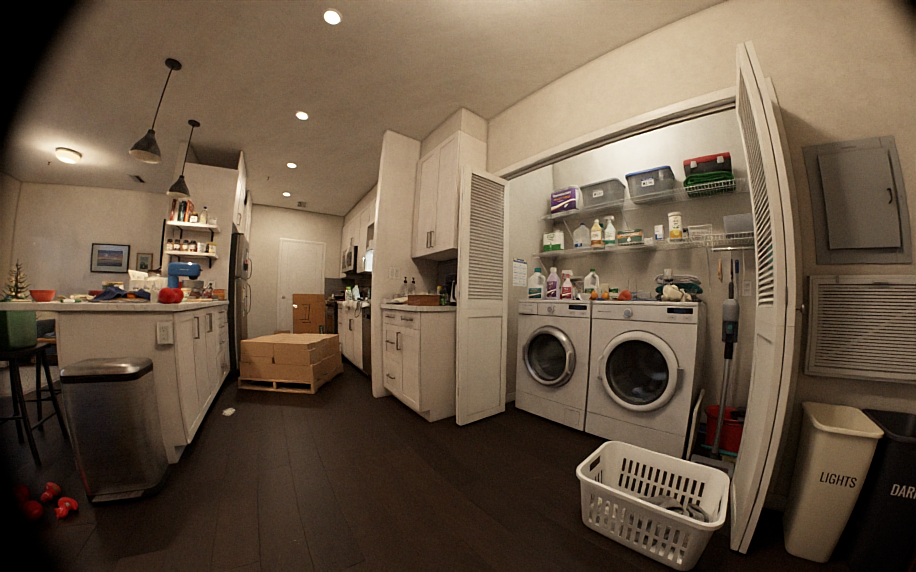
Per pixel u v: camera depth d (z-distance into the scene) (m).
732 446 1.308
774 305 0.708
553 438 1.794
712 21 0.956
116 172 2.040
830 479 0.535
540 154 1.897
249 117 1.890
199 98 1.476
